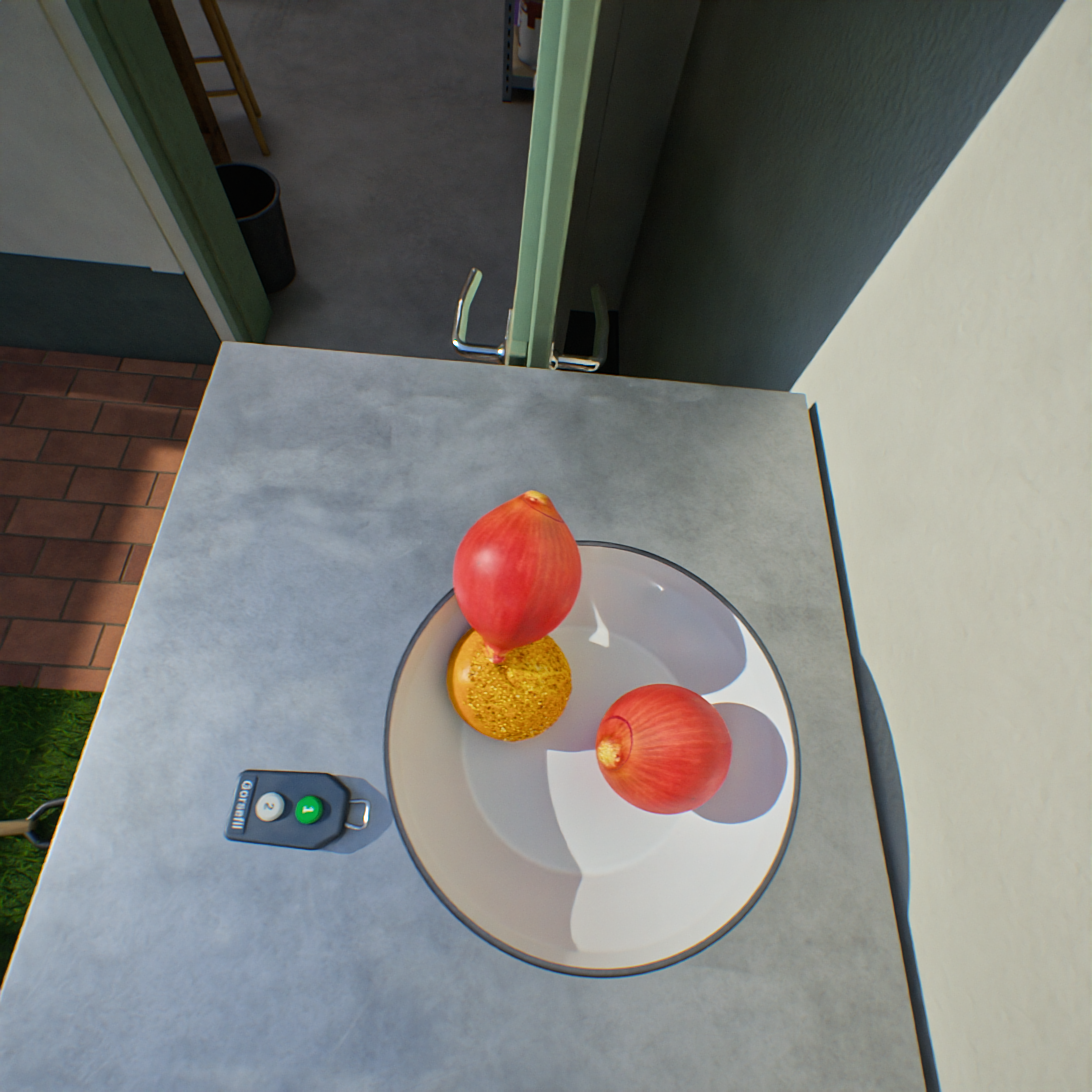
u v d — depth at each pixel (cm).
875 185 45.5
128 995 31.4
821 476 50.2
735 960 34.0
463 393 48.7
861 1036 33.0
